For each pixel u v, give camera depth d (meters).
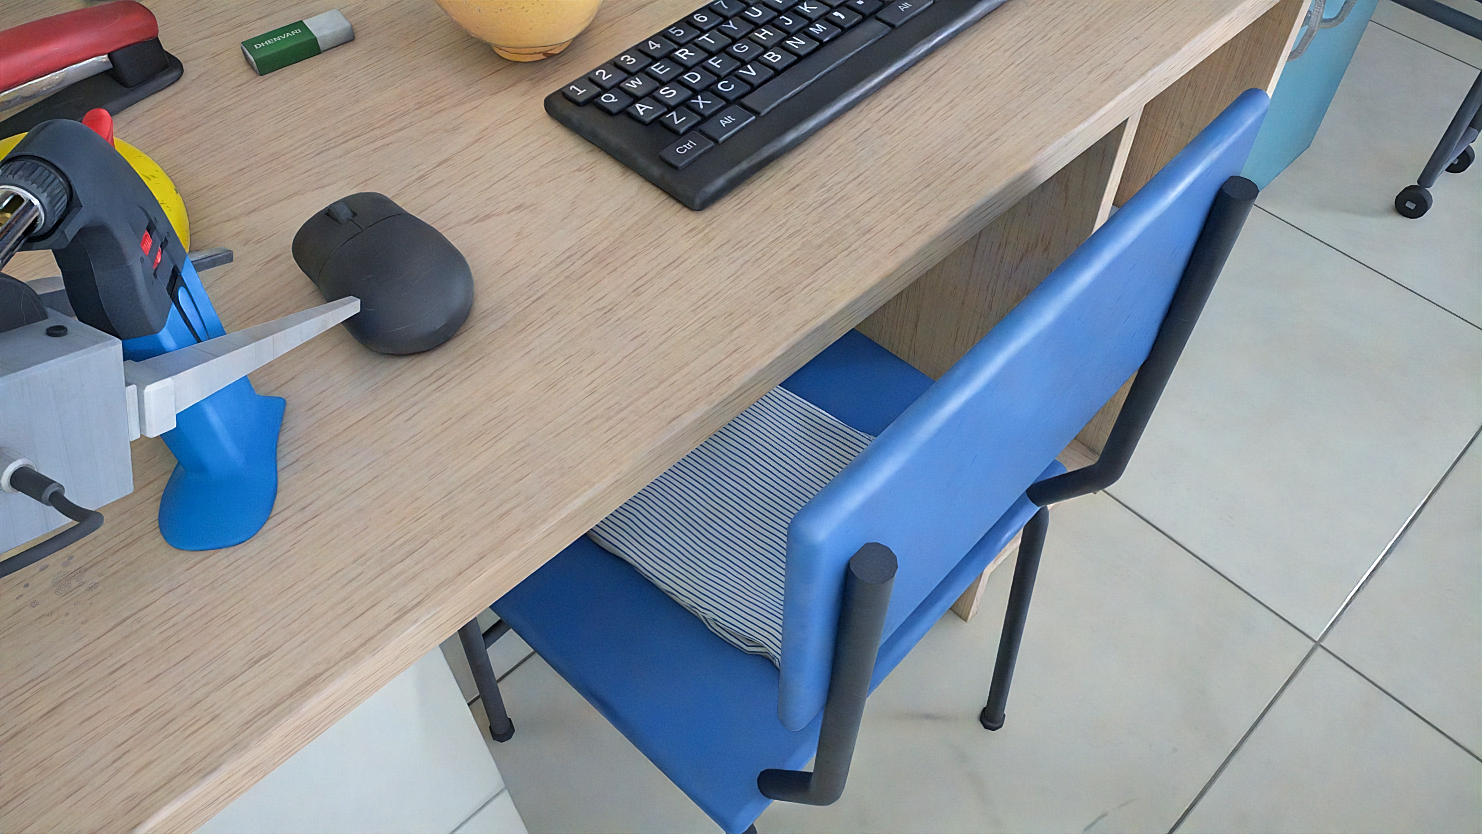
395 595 0.443
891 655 0.769
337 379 0.512
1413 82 1.885
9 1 0.710
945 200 0.585
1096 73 0.653
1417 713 1.191
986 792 1.144
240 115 0.633
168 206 0.543
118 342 0.358
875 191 0.589
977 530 0.583
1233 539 1.328
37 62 0.586
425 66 0.660
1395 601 1.275
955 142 0.614
